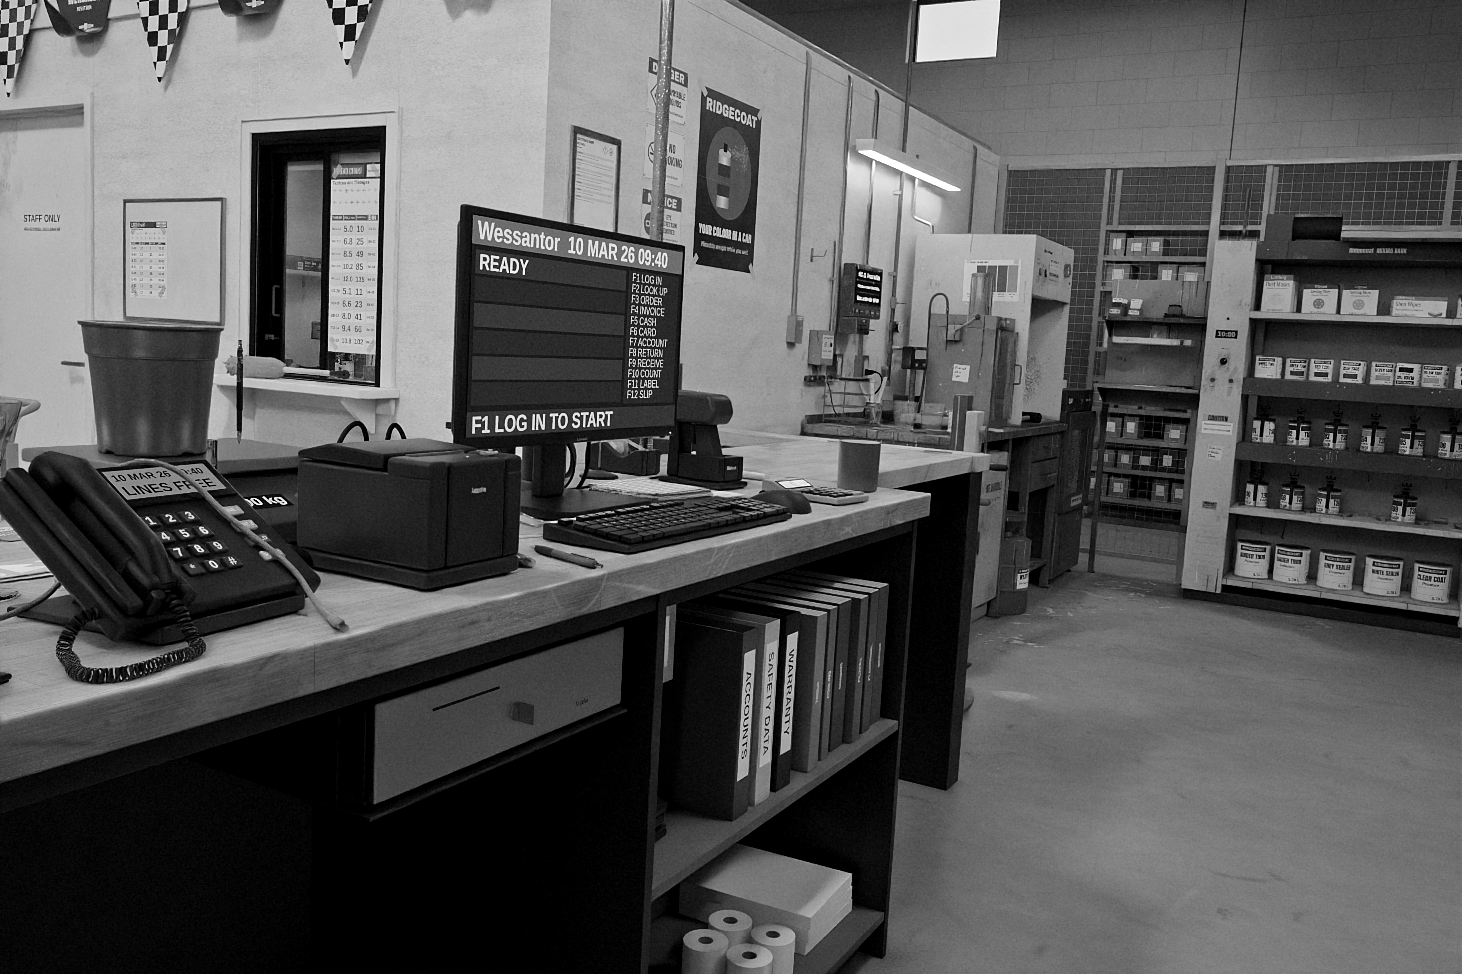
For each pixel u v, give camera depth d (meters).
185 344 1.393
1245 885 2.821
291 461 1.492
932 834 3.017
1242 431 6.316
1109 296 9.489
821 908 2.224
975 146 6.645
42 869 1.467
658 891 1.571
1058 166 6.936
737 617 1.901
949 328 5.424
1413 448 5.821
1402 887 2.860
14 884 1.438
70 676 0.846
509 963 1.660
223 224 4.094
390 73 3.680
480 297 1.561
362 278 3.852
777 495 1.913
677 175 4.022
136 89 4.297
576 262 1.733
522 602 1.221
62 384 4.754
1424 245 5.638
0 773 0.766
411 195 3.671
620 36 3.665
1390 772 3.695
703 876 2.320
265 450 1.539
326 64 3.815
